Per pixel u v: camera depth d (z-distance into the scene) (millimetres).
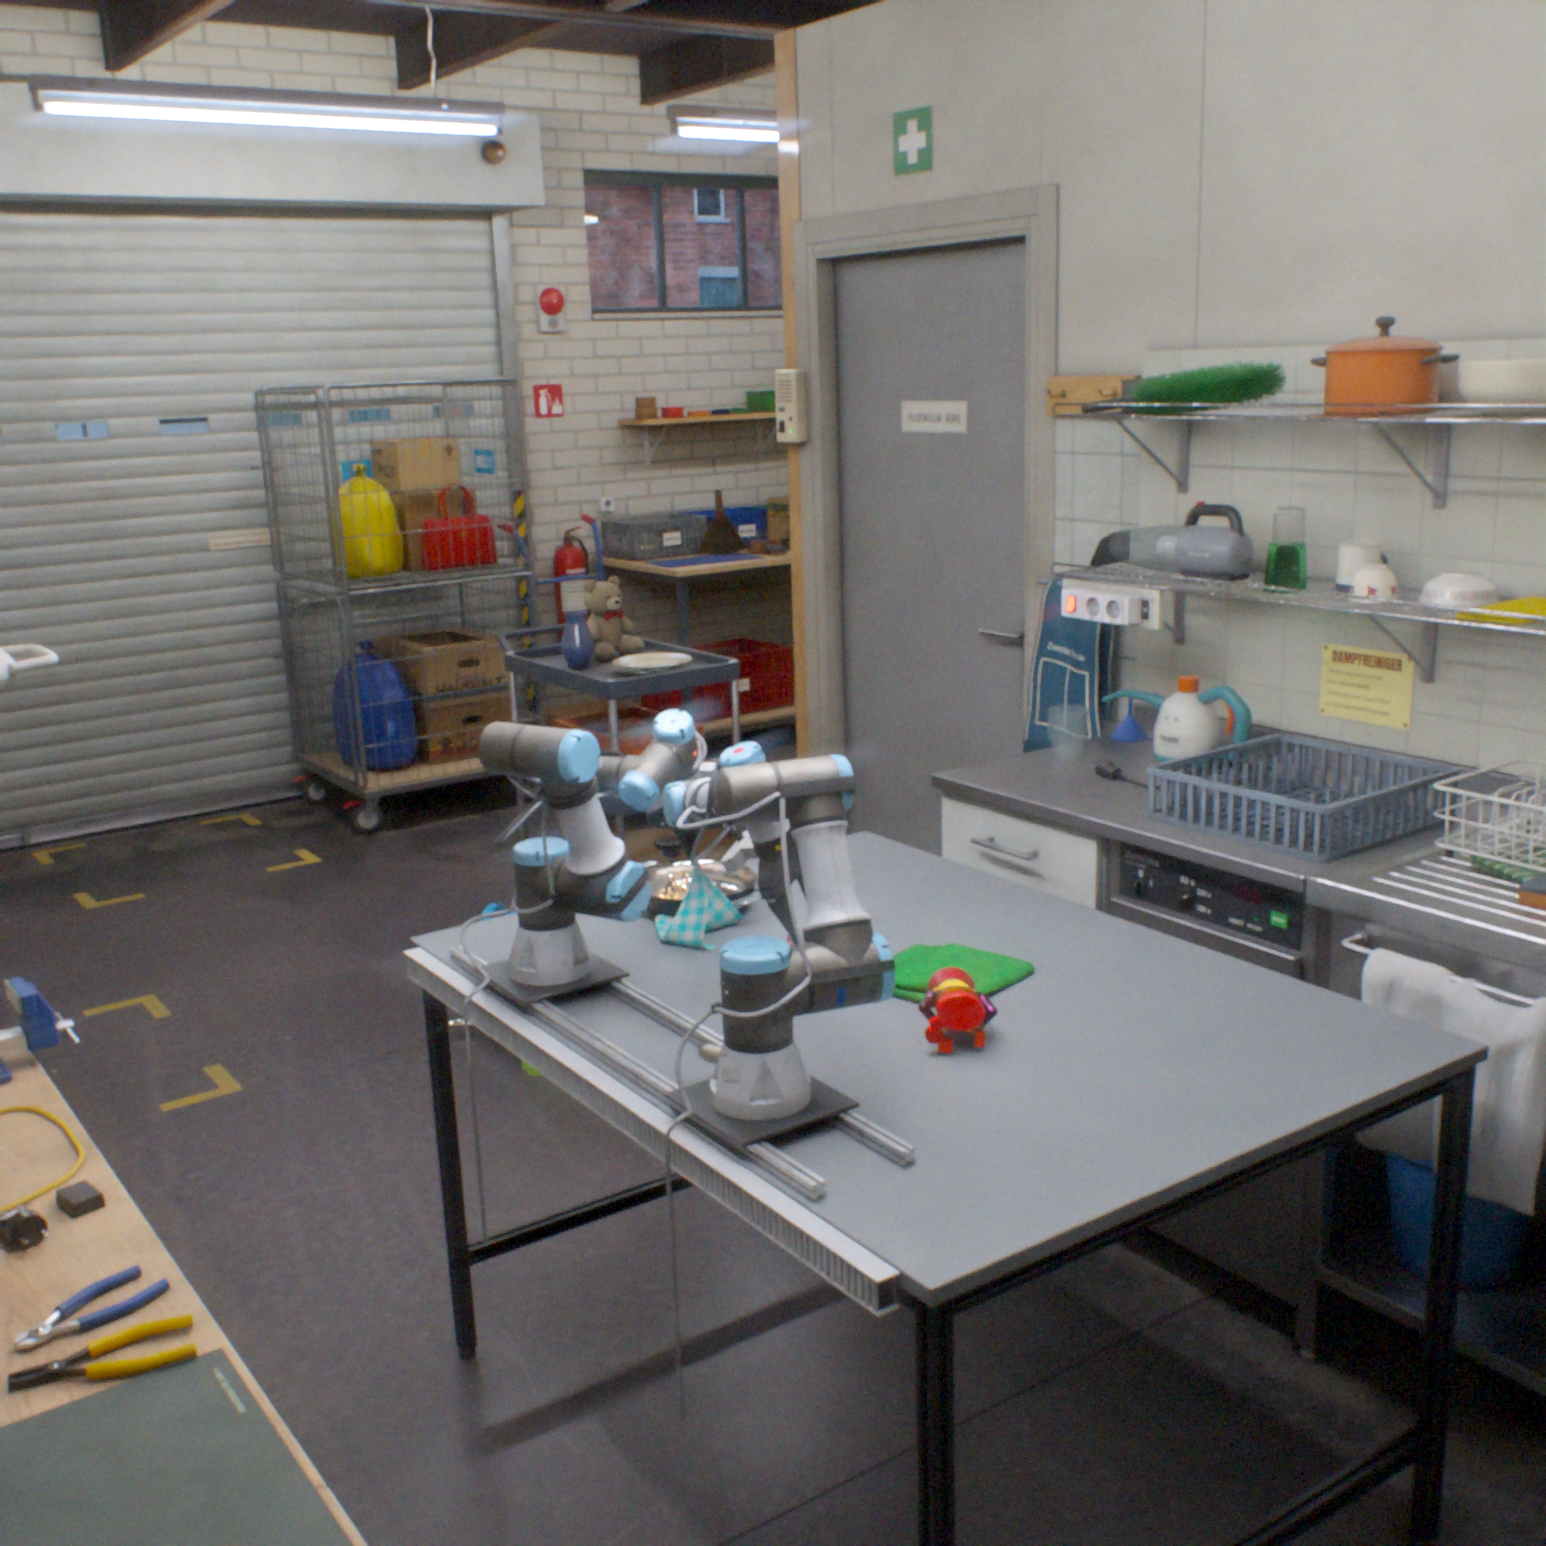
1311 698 3369
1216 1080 2166
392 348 6915
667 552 7555
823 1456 2709
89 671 6454
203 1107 4087
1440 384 3013
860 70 4191
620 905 2415
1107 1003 2433
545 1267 3306
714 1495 2625
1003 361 4037
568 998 2526
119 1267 1638
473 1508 2615
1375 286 3107
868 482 4551
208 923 5464
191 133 6017
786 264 4584
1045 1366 2927
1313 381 3233
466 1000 2477
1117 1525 2526
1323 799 3108
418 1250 3387
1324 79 3118
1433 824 2930
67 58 6062
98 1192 1755
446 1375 2963
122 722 6563
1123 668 3801
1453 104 2918
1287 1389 2839
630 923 2854
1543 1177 3144
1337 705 3317
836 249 4385
